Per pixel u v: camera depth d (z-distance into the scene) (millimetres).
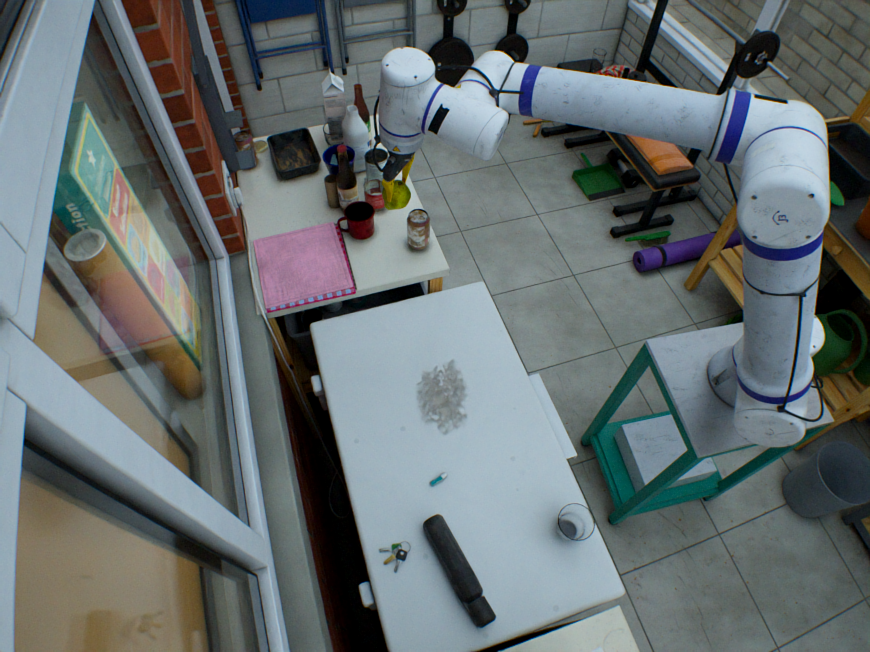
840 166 1735
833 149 1731
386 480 1217
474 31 2954
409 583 1093
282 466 1184
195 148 1216
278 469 1180
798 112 806
